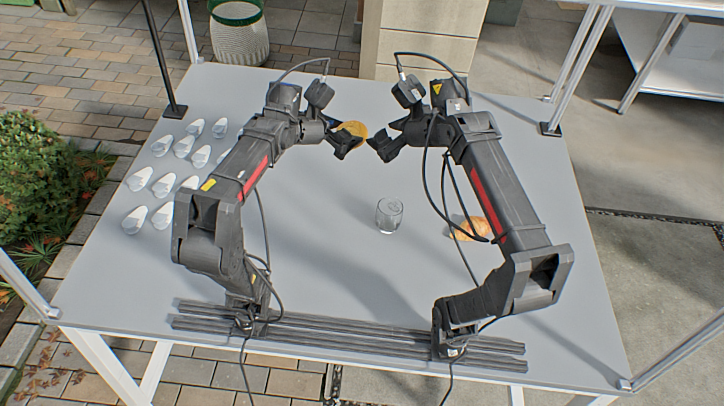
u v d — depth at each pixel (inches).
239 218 25.94
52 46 121.11
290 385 68.73
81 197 87.85
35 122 85.51
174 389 67.45
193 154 51.56
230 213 24.87
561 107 56.27
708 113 118.68
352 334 40.01
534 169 54.61
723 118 117.67
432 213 49.33
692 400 70.74
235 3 117.64
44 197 76.90
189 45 62.38
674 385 72.09
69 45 121.90
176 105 56.51
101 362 46.42
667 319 79.51
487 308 28.51
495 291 25.82
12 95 107.59
